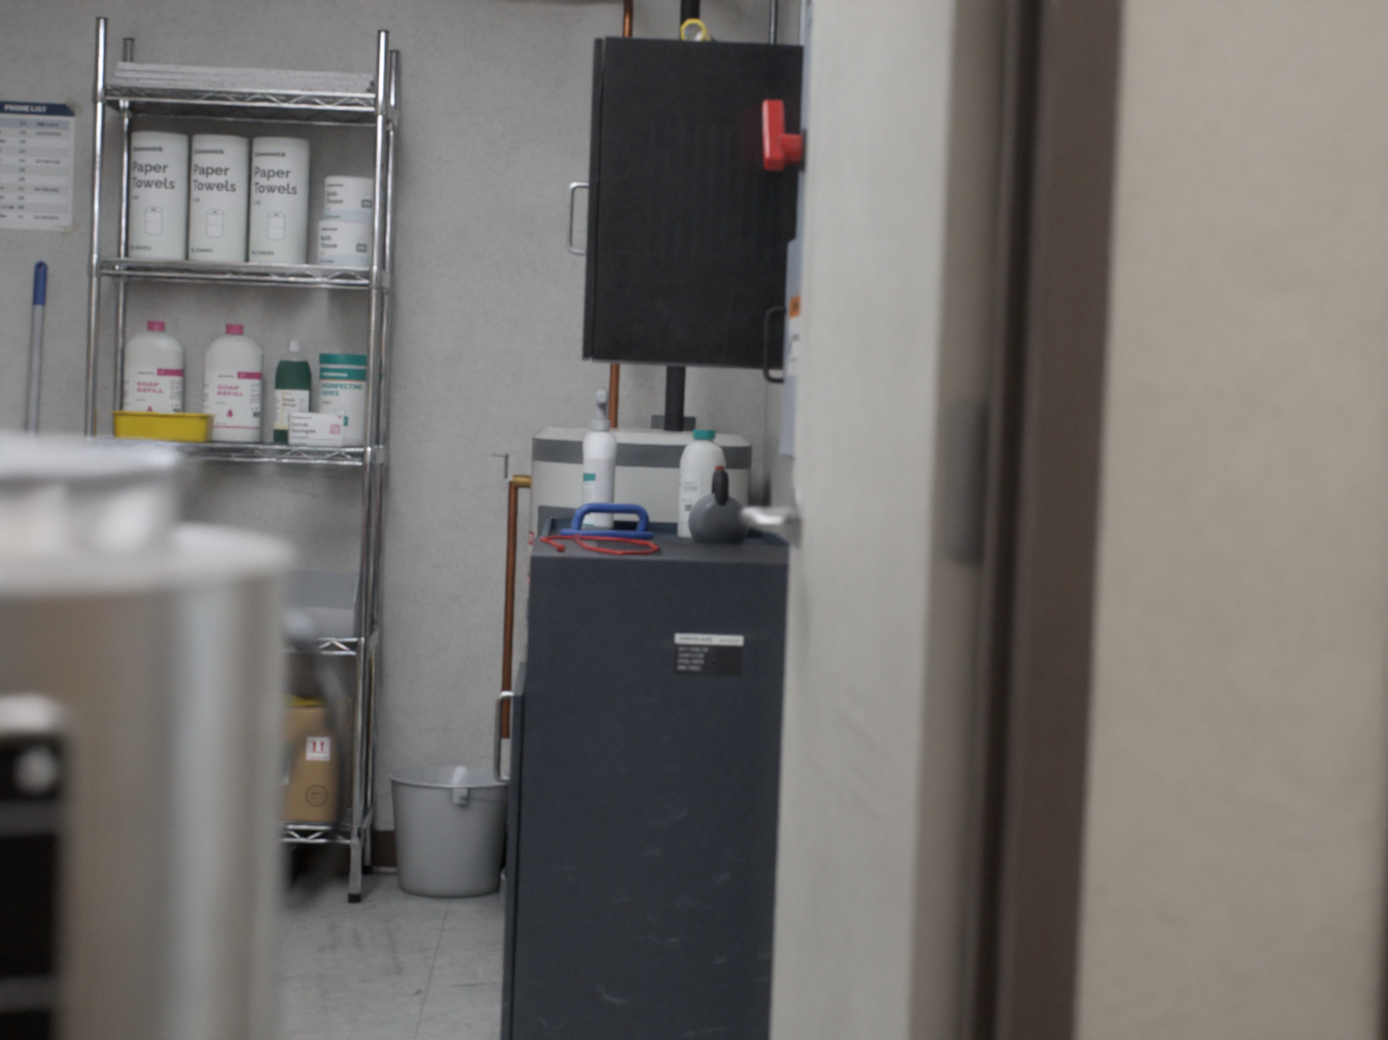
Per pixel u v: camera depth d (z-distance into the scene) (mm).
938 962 2032
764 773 3965
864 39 2464
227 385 5782
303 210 5775
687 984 3977
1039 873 1873
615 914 3966
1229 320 1871
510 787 3954
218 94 5621
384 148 5564
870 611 2298
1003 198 1931
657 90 3876
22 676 1006
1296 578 1883
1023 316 1915
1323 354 1875
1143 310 1868
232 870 1134
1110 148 1849
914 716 2048
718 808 3965
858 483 2399
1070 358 1855
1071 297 1853
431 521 5964
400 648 5975
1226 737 1887
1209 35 1860
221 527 5943
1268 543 1881
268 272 5562
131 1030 1065
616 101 3874
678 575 3944
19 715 983
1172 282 1868
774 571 3950
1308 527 1881
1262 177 1867
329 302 5928
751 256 3894
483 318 5945
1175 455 1874
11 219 5885
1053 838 1872
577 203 5941
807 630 2732
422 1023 4608
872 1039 2201
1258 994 1897
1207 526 1878
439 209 5928
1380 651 1888
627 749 3954
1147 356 1870
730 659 3954
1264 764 1889
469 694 5988
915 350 2106
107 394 5916
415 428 5951
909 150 2173
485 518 5969
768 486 5795
